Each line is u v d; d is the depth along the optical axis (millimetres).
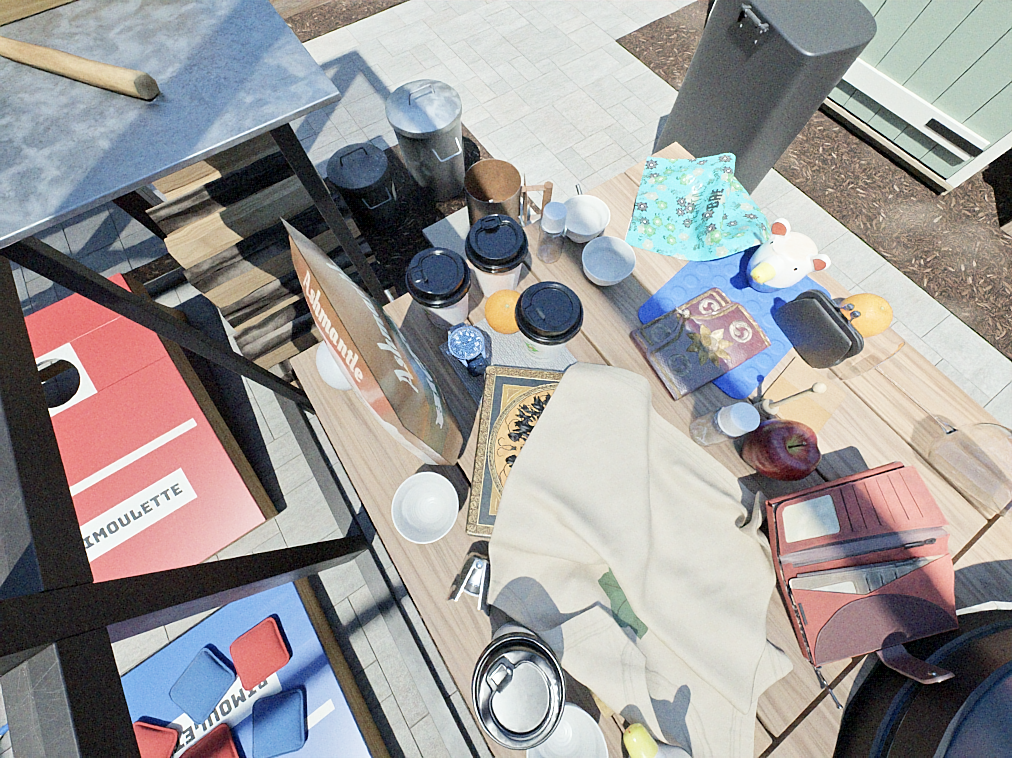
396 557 443
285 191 840
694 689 396
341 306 258
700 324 522
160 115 375
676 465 464
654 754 330
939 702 344
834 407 496
